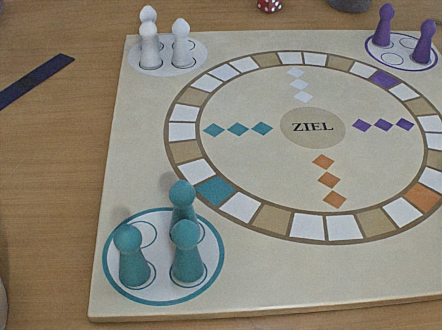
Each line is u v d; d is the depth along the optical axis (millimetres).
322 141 540
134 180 498
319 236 448
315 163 515
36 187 507
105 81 642
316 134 548
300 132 551
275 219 462
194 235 382
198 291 407
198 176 502
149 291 407
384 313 403
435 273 416
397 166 513
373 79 627
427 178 500
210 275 418
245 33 707
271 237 447
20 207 487
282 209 471
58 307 407
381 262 426
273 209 471
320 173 505
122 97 597
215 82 618
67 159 537
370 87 614
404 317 400
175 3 804
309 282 413
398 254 432
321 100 593
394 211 468
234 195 484
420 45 646
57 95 622
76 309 406
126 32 735
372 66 649
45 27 753
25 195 499
